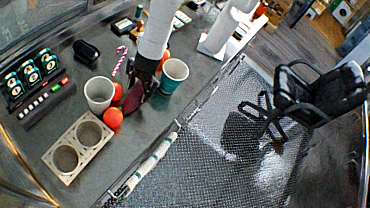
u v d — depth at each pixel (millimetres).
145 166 655
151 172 1517
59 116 593
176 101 789
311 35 4092
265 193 1756
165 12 489
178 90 818
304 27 4154
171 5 473
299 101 1772
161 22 513
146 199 1397
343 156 1464
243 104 2139
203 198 1549
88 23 753
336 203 1158
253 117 2165
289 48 3271
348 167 1309
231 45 1090
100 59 758
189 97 820
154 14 502
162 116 737
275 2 3213
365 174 1060
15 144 484
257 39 2986
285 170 1969
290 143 2182
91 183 536
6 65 495
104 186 547
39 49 602
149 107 736
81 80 686
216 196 1594
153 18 511
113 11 837
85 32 765
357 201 976
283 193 1819
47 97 571
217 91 2161
